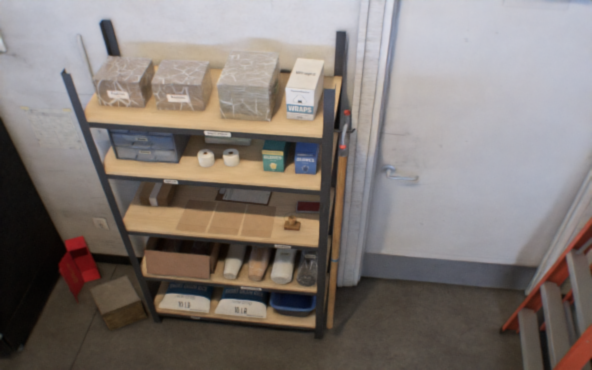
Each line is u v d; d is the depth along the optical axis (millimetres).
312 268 2947
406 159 2828
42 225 3294
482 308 3465
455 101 2532
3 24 2406
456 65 2393
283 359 3243
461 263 3406
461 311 3452
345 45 2306
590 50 2263
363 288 3571
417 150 2775
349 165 2779
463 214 3081
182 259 2939
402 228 3226
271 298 3213
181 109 2253
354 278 3528
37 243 3260
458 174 2864
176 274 2988
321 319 3160
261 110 2162
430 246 3319
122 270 3670
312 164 2376
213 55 2414
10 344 3094
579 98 2442
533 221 3061
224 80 2106
